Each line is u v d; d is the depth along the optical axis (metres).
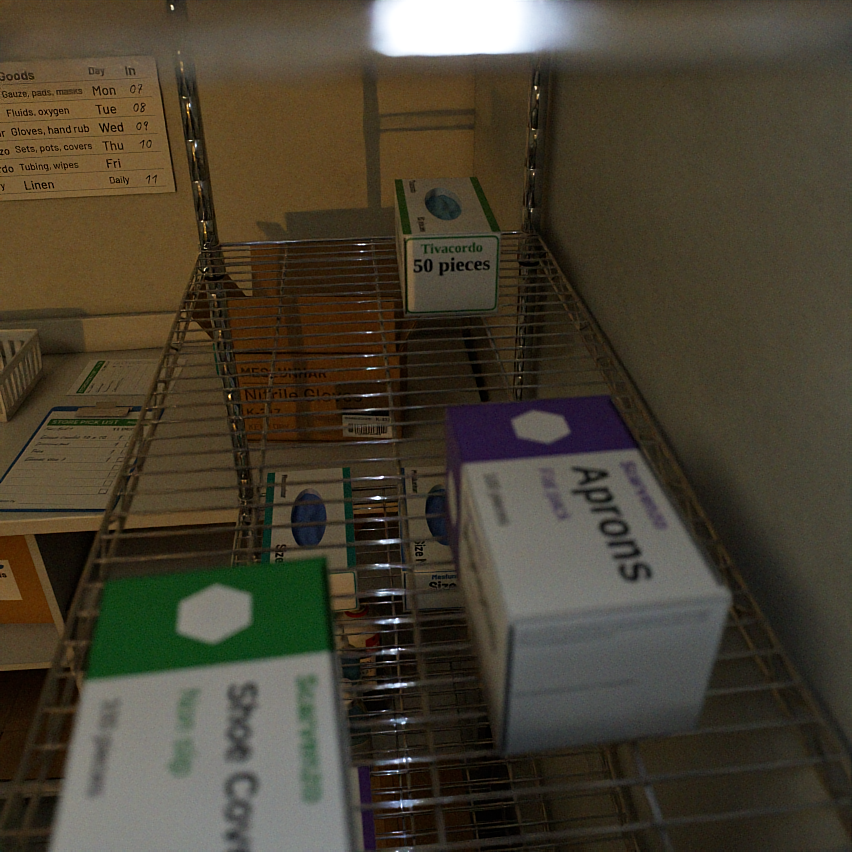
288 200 1.714
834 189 0.438
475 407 0.540
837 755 0.434
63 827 0.297
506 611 0.388
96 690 0.350
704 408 0.627
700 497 0.644
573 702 0.420
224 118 1.616
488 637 0.438
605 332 0.868
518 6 0.074
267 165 1.672
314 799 0.307
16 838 0.417
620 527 0.439
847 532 0.445
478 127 1.615
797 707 0.507
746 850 0.588
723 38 0.077
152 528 1.739
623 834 0.848
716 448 0.609
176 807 0.304
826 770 0.451
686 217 0.639
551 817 1.286
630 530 0.437
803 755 0.502
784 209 0.491
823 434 0.464
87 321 1.786
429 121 1.658
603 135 0.833
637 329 0.768
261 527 0.597
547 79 0.998
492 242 0.848
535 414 0.533
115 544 0.622
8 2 1.468
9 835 0.398
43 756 0.458
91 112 1.577
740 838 0.597
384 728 1.926
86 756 0.322
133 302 1.796
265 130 1.636
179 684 0.353
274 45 0.073
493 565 0.415
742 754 0.589
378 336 1.398
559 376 1.081
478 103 1.597
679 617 0.397
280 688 0.351
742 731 0.588
